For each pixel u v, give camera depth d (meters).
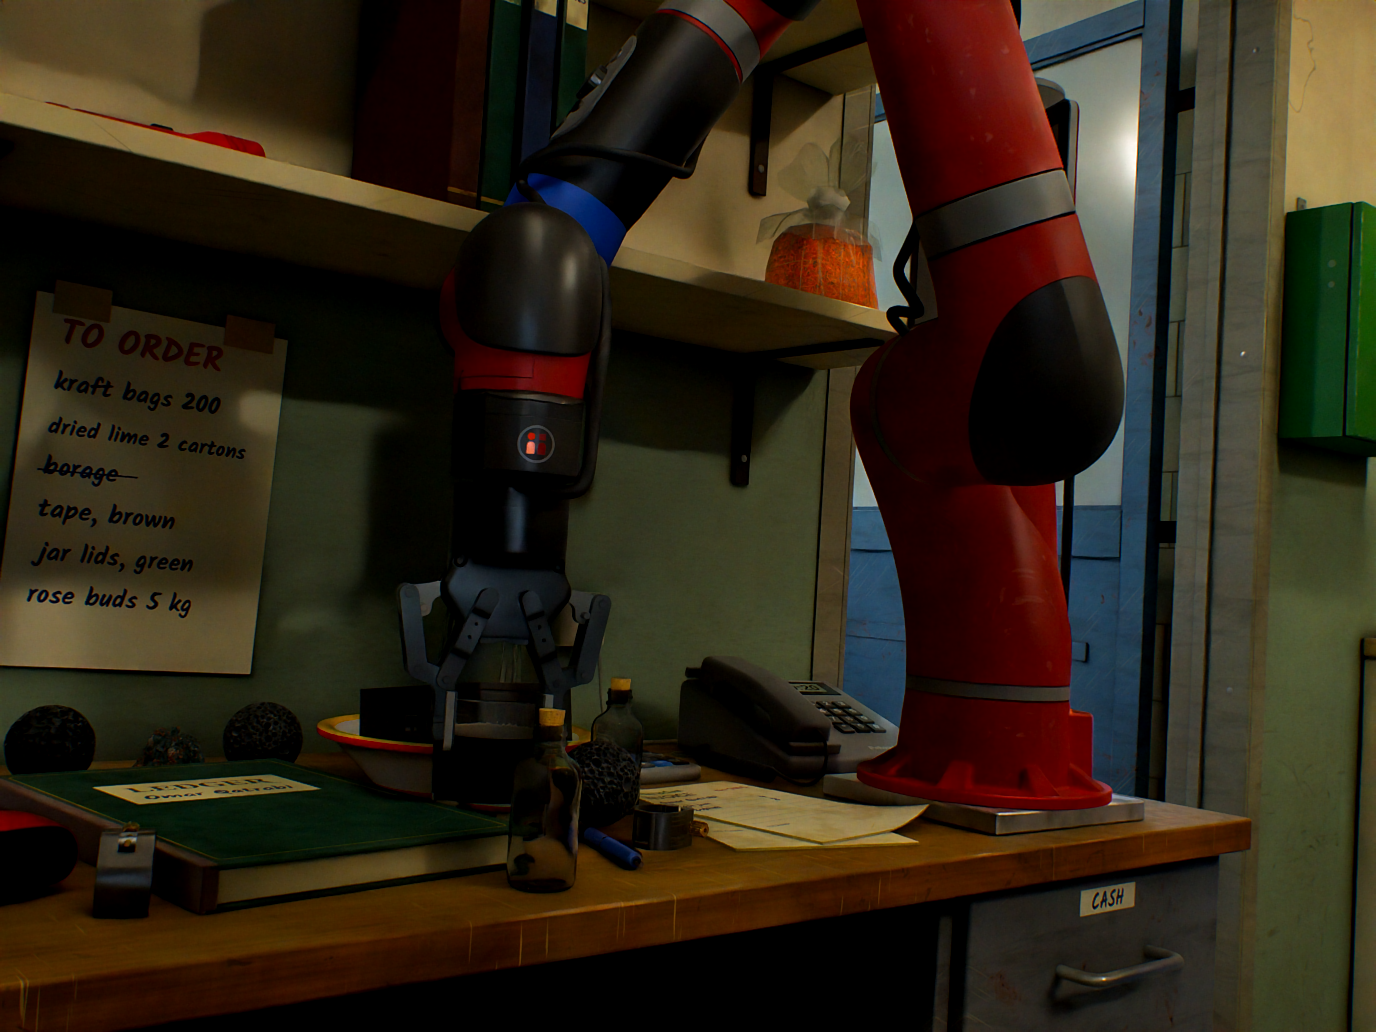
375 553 1.273
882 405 1.056
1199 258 2.419
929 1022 0.965
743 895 0.807
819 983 1.049
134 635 1.130
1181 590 2.393
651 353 1.481
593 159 1.002
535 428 0.814
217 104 1.179
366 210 1.008
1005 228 0.904
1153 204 2.505
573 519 1.416
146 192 0.995
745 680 1.342
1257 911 2.306
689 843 0.913
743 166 1.567
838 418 1.661
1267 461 2.324
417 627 0.843
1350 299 2.389
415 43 1.148
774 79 1.599
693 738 1.392
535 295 0.837
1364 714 2.532
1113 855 1.050
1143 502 2.469
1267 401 2.324
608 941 0.744
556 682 0.867
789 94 1.614
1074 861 1.018
